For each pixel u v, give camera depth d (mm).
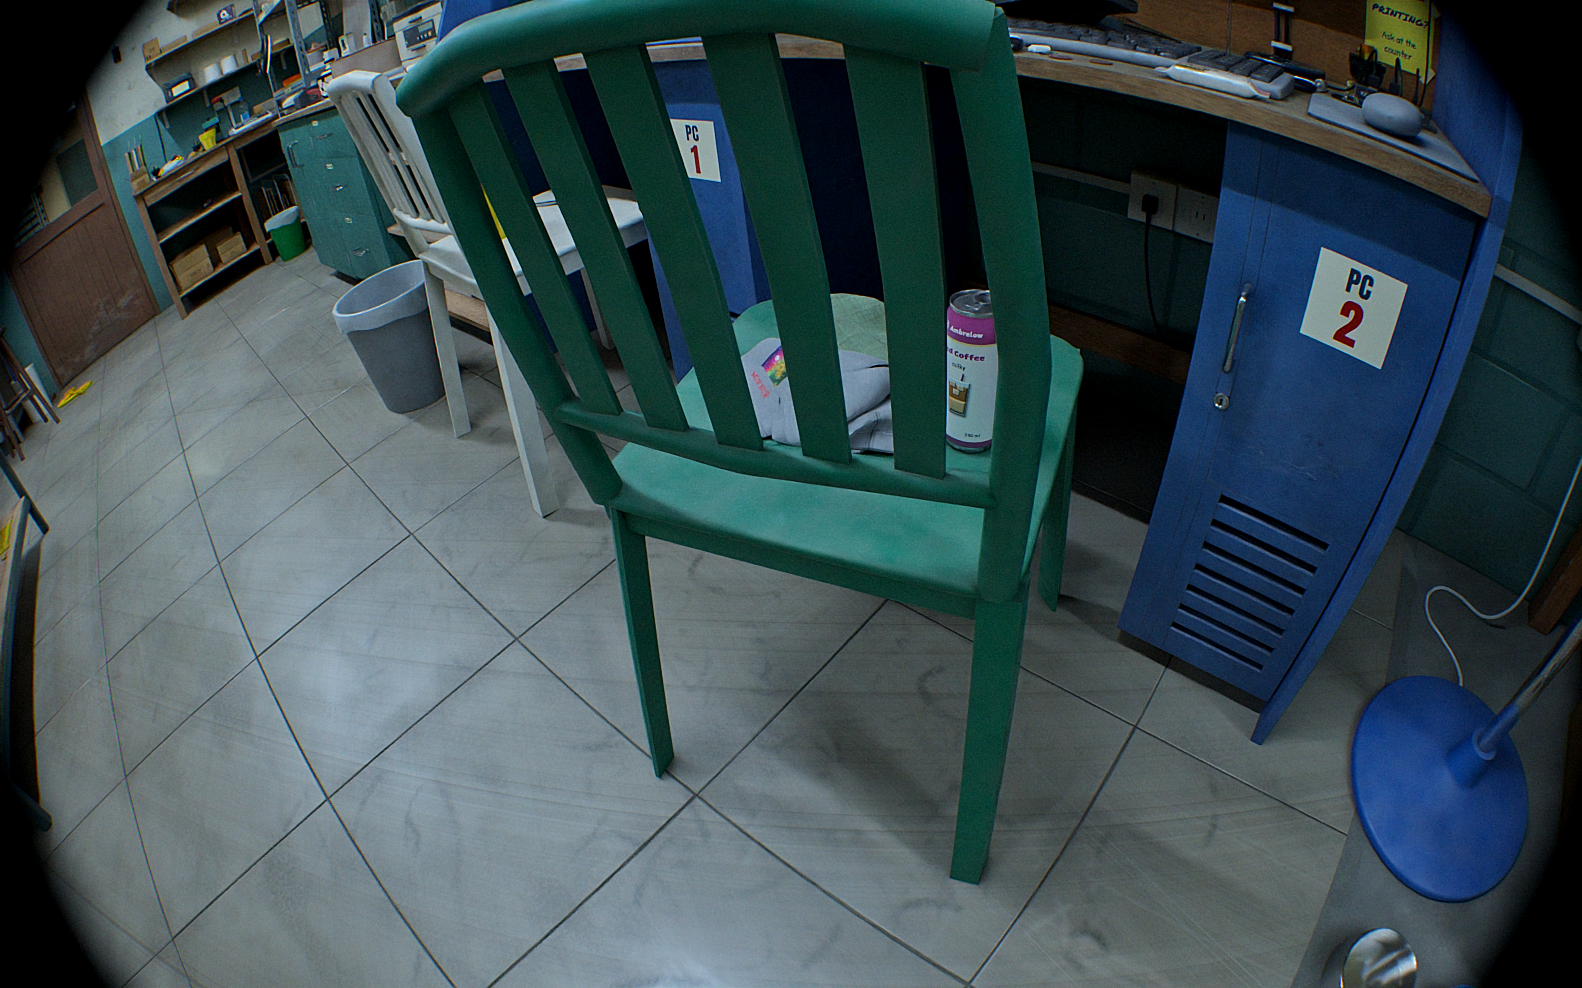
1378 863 647
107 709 993
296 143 2030
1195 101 478
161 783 876
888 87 253
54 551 1442
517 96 305
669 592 1132
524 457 1225
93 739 935
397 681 1037
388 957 704
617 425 514
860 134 276
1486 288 369
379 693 1020
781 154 293
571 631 1090
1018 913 720
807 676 996
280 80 3083
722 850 817
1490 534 890
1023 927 706
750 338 802
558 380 526
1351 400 550
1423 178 368
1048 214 1242
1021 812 813
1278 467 649
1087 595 1046
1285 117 430
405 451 1511
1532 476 776
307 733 965
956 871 748
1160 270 1154
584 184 345
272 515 1400
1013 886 745
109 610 1216
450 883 788
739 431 461
